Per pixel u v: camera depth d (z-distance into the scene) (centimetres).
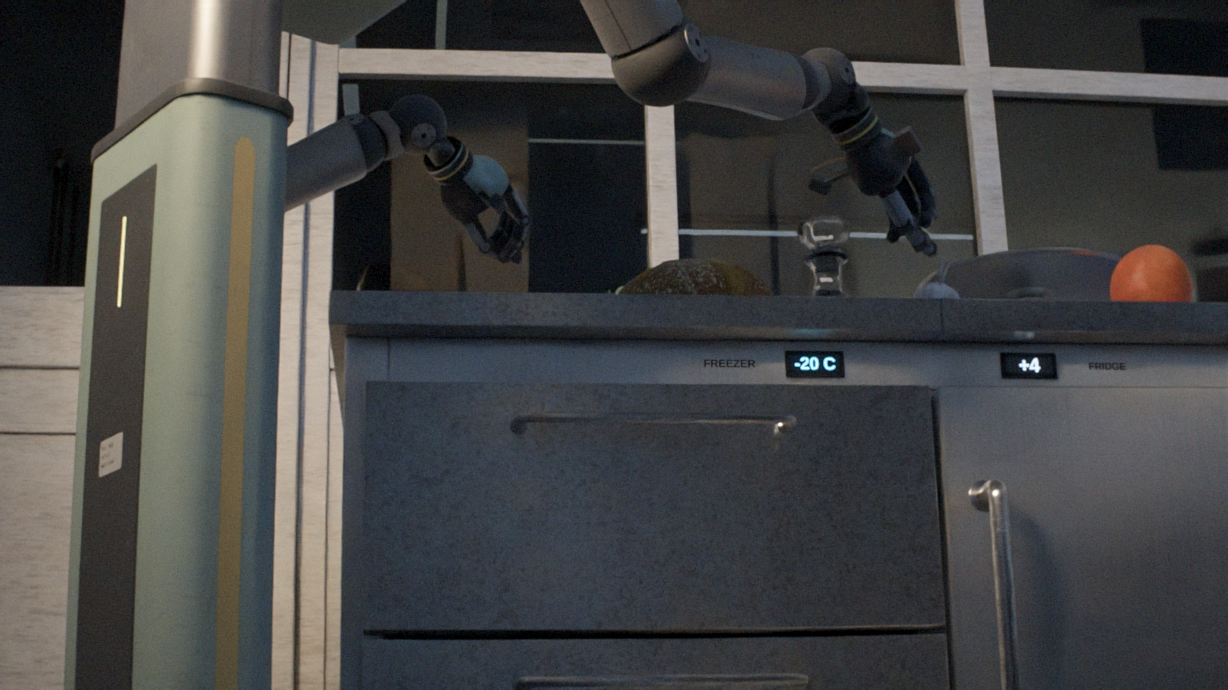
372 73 305.6
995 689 201.8
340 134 228.7
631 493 204.1
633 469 204.9
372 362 209.4
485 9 637.3
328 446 287.1
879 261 895.4
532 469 203.7
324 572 280.0
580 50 669.9
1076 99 320.9
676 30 184.8
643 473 204.9
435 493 201.7
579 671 197.6
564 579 200.4
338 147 227.5
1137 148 765.8
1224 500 211.3
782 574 203.1
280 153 165.9
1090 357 219.1
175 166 160.8
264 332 159.9
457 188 239.2
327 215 297.0
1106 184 804.3
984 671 202.3
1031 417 211.7
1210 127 446.3
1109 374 218.7
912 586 204.3
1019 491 208.9
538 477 203.5
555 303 209.6
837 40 319.8
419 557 199.4
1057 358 218.5
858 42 320.1
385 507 200.6
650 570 201.7
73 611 161.5
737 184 309.7
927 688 201.0
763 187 310.0
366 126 231.0
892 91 316.9
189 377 154.6
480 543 200.6
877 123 219.2
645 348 213.4
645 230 820.7
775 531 204.5
